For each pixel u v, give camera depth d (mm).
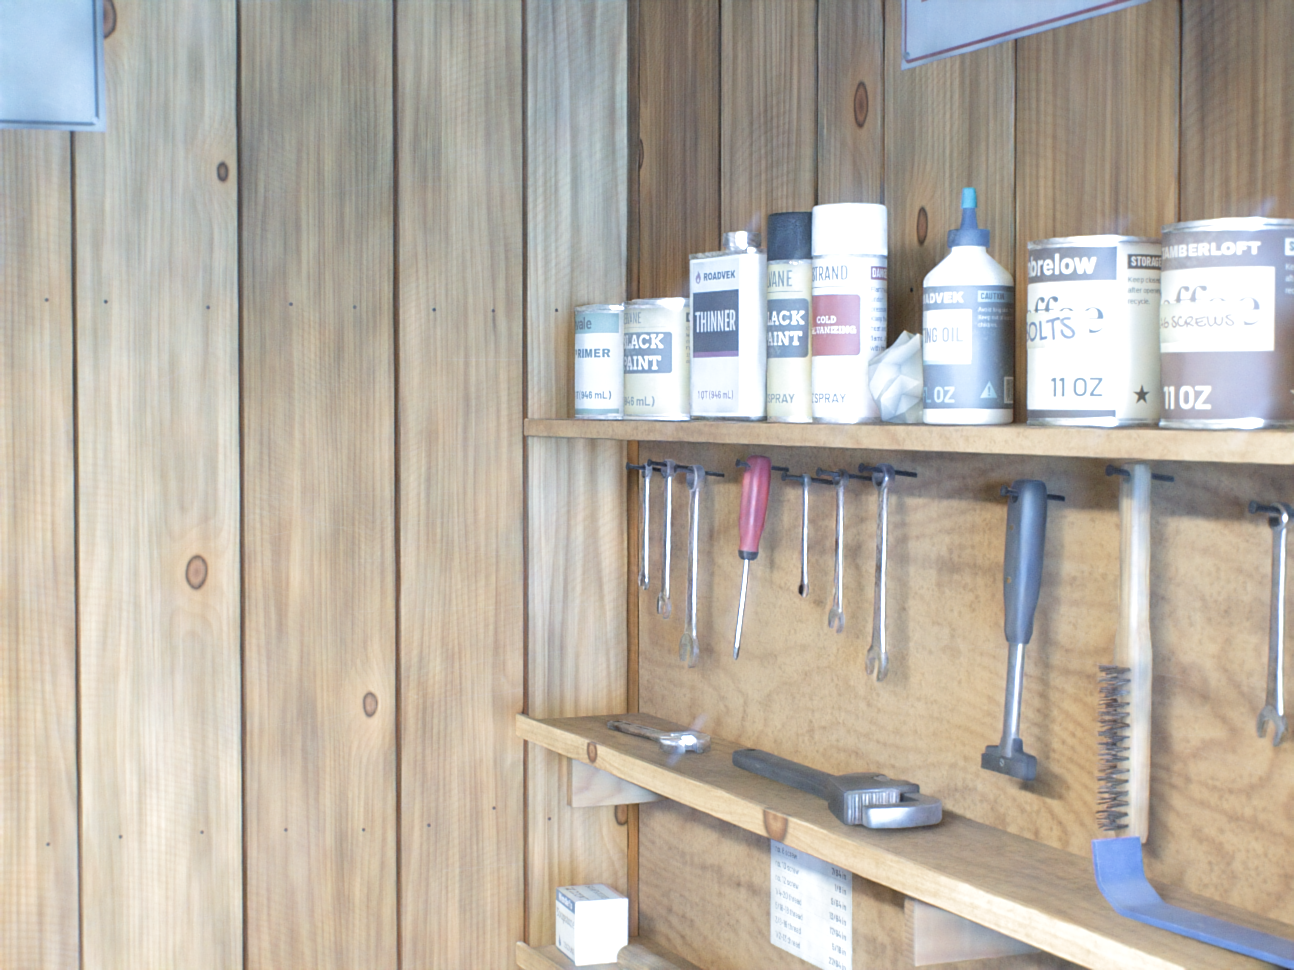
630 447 2745
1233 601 1545
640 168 2702
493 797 2691
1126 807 1593
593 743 2240
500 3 2660
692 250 2564
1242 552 1535
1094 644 1700
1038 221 1900
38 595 2465
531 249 2687
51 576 2470
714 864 2350
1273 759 1508
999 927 1538
